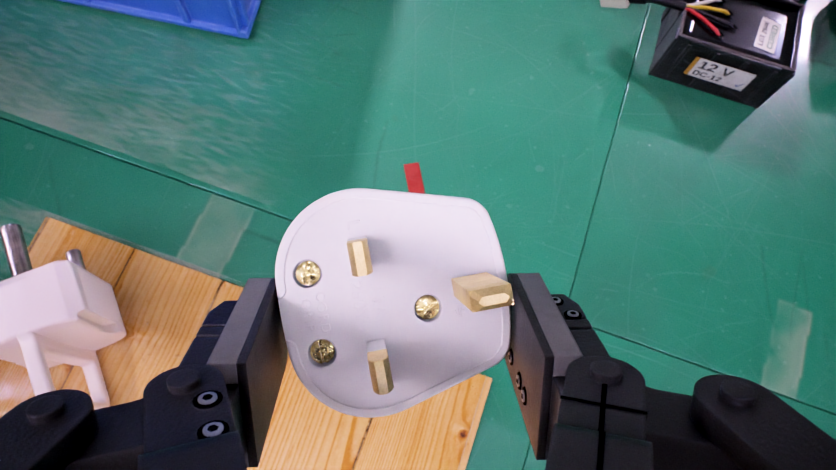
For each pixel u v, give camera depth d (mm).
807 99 388
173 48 379
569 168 366
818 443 83
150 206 345
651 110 381
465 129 371
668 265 350
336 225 130
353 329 132
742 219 361
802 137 380
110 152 355
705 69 366
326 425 312
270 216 347
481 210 132
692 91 386
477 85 380
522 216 355
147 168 354
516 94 380
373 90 376
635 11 403
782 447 83
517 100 378
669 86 387
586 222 356
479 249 133
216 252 339
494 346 134
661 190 364
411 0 398
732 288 347
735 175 369
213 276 335
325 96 373
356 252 113
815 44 402
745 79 363
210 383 98
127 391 313
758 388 95
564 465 73
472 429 315
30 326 257
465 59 386
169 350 320
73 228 338
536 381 112
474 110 375
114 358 317
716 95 384
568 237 352
